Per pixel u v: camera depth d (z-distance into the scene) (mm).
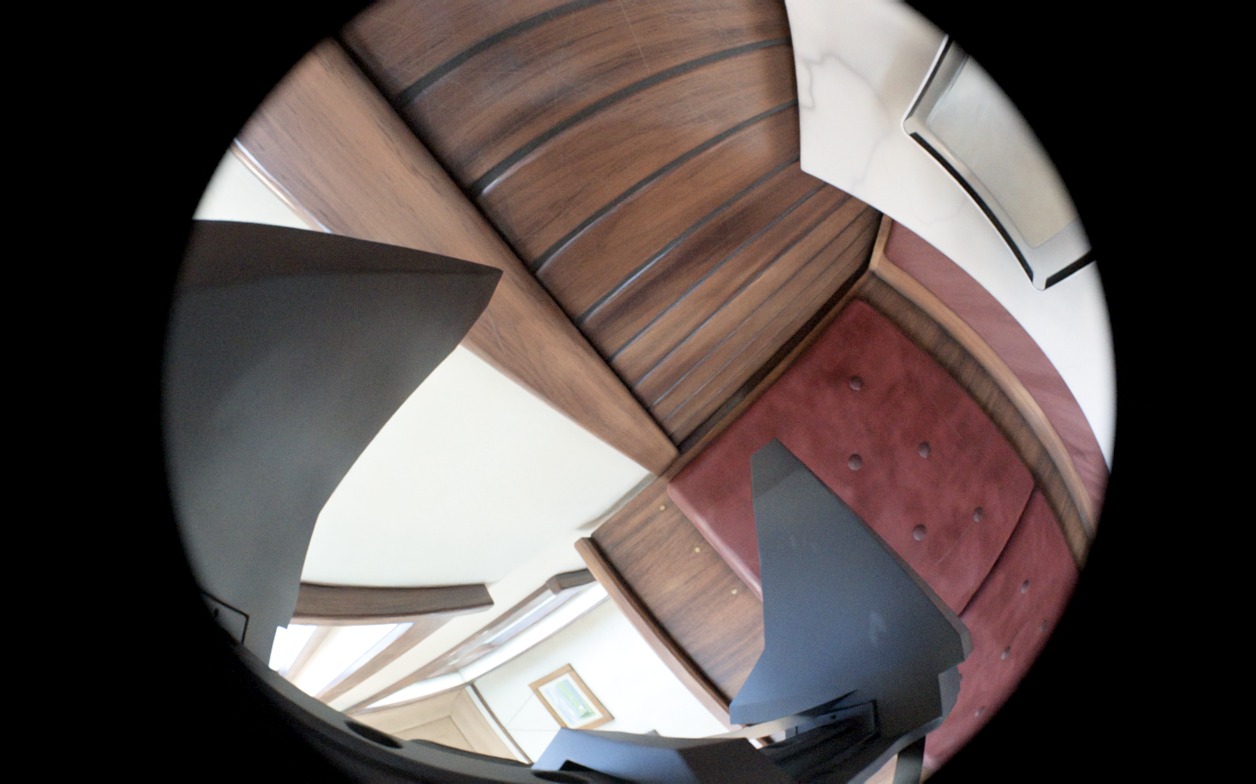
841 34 97
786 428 491
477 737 1597
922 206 166
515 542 471
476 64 89
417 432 225
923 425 417
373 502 233
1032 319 123
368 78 63
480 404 251
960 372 463
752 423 510
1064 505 260
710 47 135
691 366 423
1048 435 312
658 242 246
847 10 74
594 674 1756
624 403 344
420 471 252
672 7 102
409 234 120
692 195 230
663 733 1471
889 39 74
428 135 104
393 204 105
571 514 527
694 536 531
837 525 67
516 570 562
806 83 159
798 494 80
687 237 261
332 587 249
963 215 137
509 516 404
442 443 250
